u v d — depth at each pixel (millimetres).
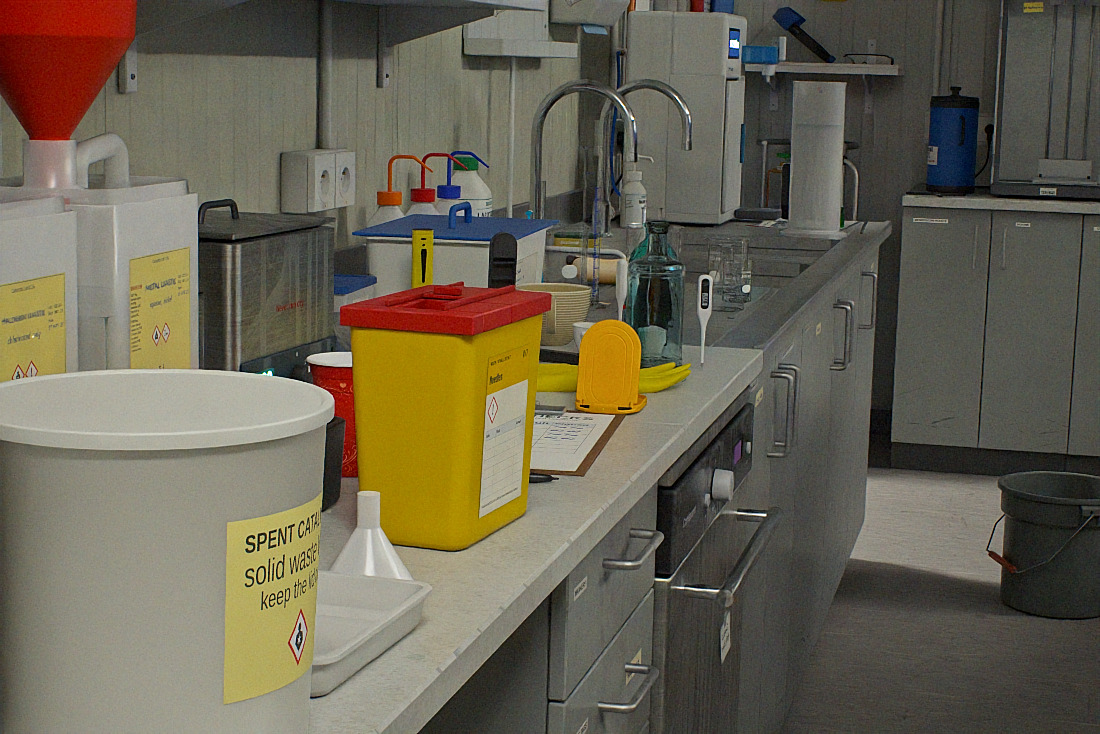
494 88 3973
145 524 969
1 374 1338
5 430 971
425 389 1504
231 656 1003
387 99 3325
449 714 1757
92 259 1926
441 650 1272
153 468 964
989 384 6081
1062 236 5958
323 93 2994
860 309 4545
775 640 3284
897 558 5108
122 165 2374
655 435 2030
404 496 1528
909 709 3898
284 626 1030
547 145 4433
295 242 2001
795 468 3414
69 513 969
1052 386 6033
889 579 4895
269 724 1032
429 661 1248
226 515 985
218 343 1894
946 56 6661
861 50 6730
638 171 4583
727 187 4655
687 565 2232
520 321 1580
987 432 6105
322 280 2072
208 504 979
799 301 3230
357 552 1399
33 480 973
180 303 1616
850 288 4253
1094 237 5934
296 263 2007
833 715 3852
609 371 2156
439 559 1504
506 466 1589
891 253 6809
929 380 6126
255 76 2759
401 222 2979
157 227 1563
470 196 3425
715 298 3245
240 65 2705
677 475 2139
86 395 1067
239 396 1076
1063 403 6032
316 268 2055
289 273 1993
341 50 3091
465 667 1290
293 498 1020
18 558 988
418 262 2721
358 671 1224
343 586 1339
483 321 1497
